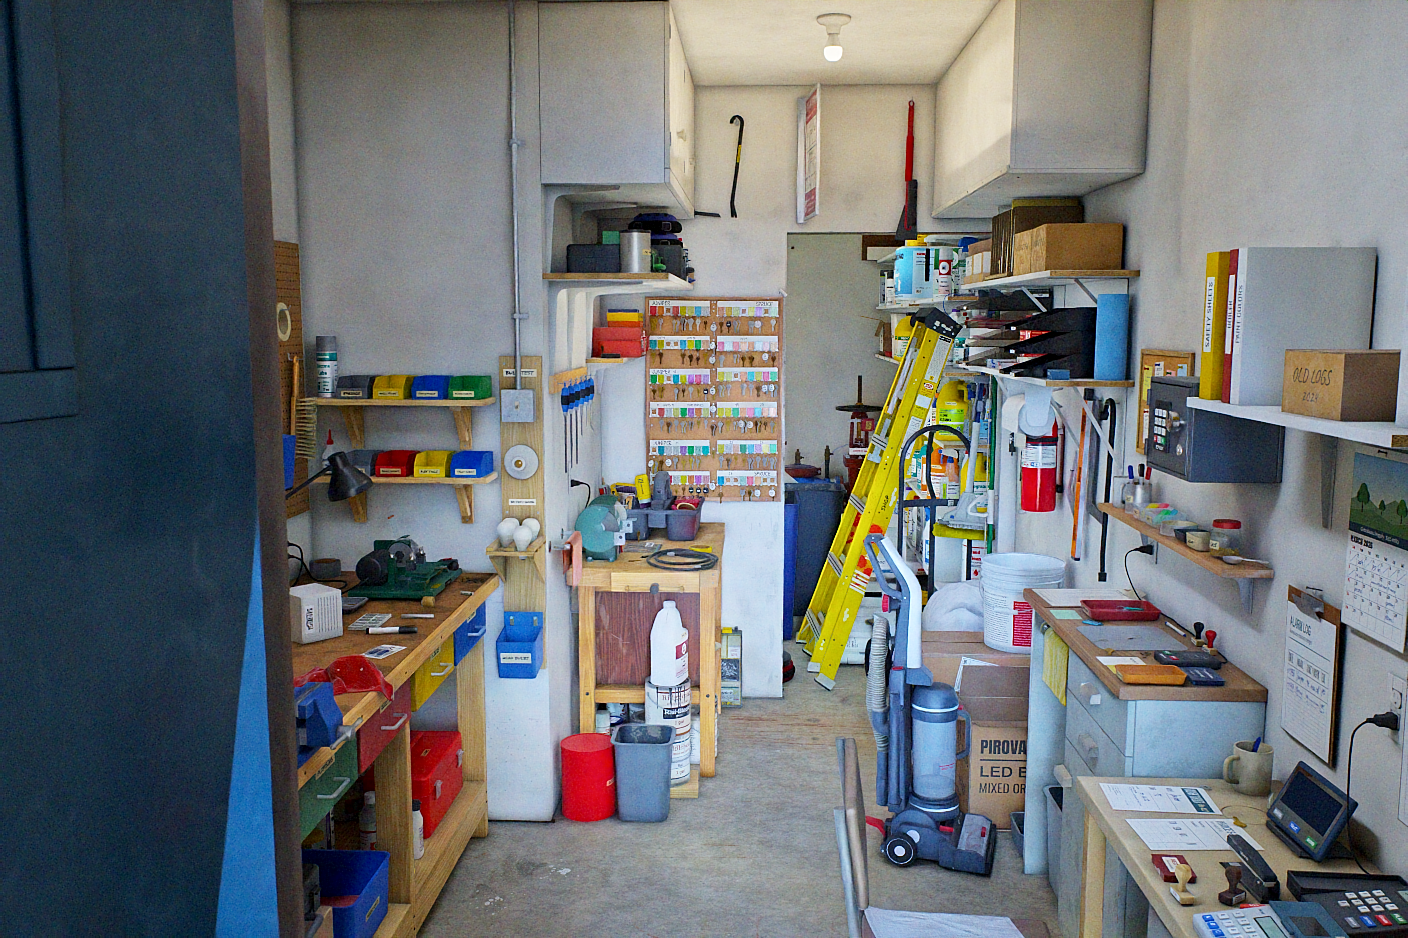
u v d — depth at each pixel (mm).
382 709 2855
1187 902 2056
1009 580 4280
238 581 616
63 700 498
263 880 646
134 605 539
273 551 738
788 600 6484
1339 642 2355
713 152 5204
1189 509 3182
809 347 8793
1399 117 2149
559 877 3754
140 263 536
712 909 3551
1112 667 2840
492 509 4010
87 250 503
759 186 5213
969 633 4584
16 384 463
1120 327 3646
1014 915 3518
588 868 3815
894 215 5201
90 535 510
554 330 4038
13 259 465
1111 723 2828
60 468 492
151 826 555
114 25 515
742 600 5461
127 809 538
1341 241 2360
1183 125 3250
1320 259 2220
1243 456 2615
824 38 4285
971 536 5415
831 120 5162
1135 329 3653
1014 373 3816
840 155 5179
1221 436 2612
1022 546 5195
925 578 6370
